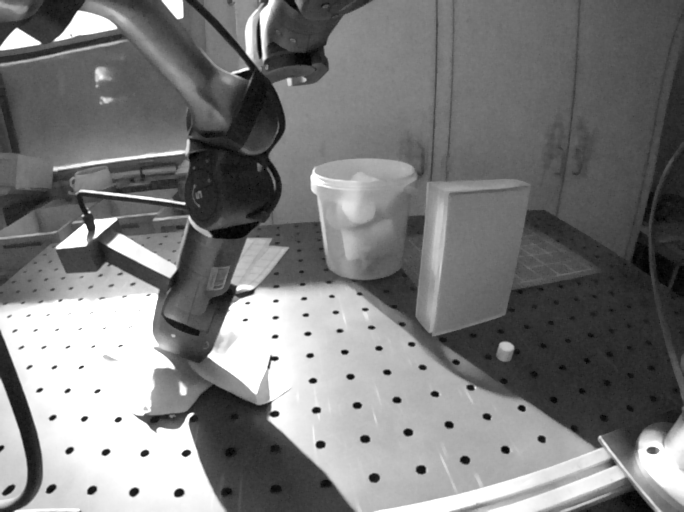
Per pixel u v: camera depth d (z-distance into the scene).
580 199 1.263
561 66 1.037
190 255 0.363
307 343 0.554
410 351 0.531
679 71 1.692
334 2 0.218
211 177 0.317
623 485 0.287
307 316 0.629
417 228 0.963
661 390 0.406
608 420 0.379
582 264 0.754
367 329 0.582
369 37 0.950
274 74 0.368
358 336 0.567
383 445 0.387
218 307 0.414
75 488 0.314
